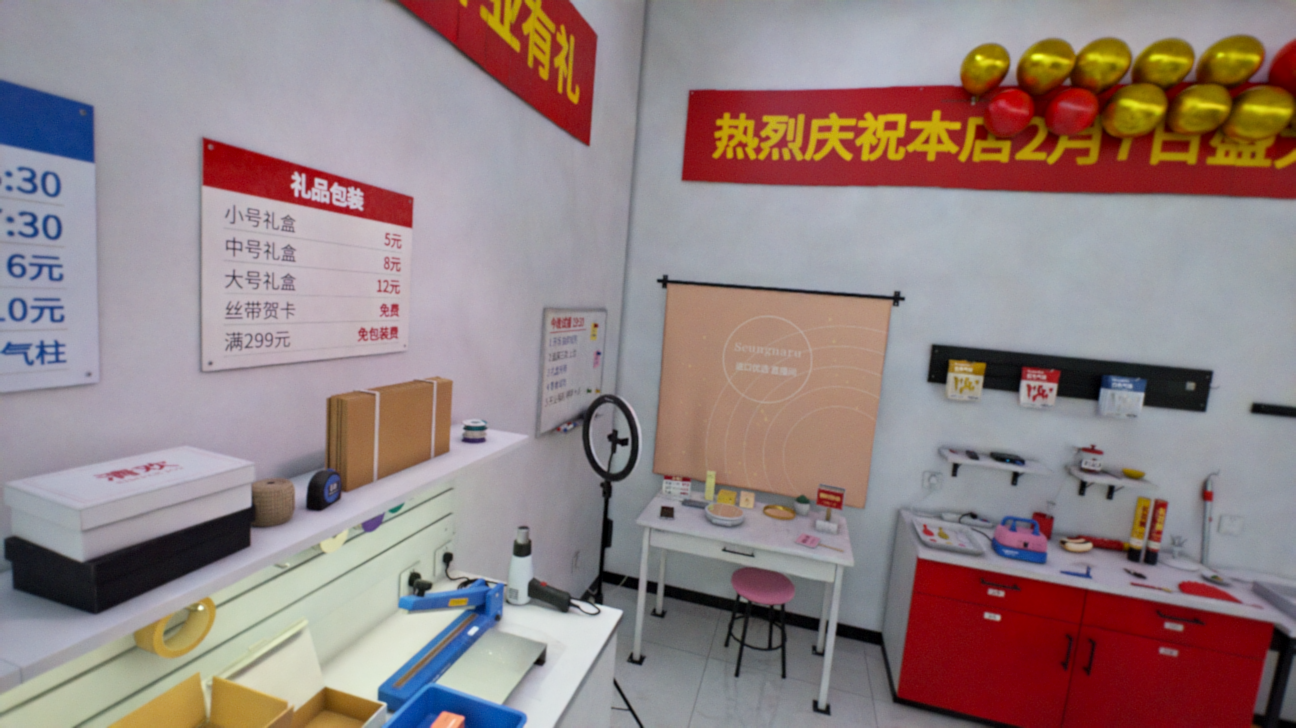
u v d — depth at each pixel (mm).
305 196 1191
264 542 935
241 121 1046
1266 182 2454
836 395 2990
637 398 3383
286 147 1142
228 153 1025
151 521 765
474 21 1669
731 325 3116
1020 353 2775
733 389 3144
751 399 3120
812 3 2931
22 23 743
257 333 1120
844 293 2930
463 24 1620
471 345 1867
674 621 3179
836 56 2919
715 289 3126
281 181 1134
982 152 2758
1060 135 2561
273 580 1198
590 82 2539
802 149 2996
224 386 1071
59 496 710
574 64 2362
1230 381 2559
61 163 796
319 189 1223
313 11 1165
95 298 854
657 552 3428
